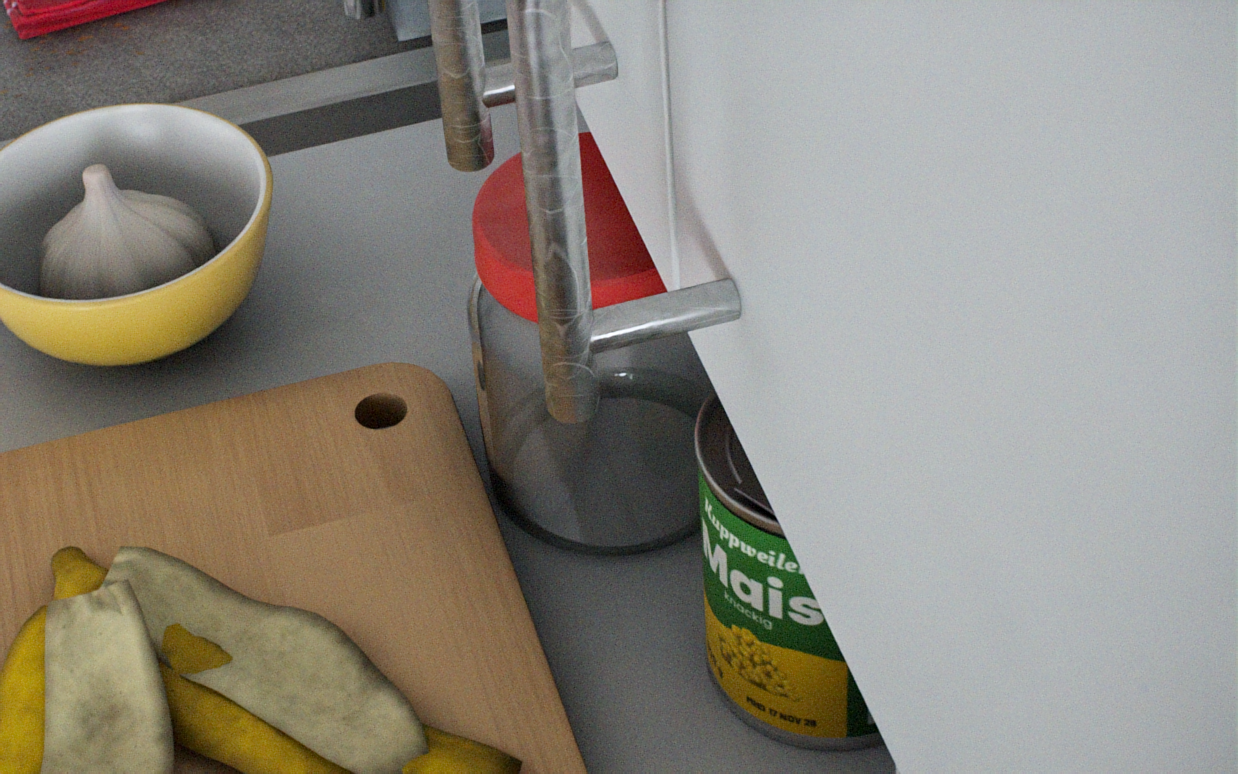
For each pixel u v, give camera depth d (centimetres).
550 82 48.3
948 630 43.7
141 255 75.9
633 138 60.7
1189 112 29.0
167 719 64.0
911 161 39.7
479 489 70.6
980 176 36.6
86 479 72.3
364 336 78.0
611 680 66.7
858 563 48.8
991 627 41.2
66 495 71.9
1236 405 29.6
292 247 81.6
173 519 70.8
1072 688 37.9
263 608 67.2
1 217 78.6
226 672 65.3
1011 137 35.0
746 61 48.4
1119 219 31.8
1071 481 35.8
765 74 47.2
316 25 168.5
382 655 66.3
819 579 52.3
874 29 40.0
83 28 170.8
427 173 83.9
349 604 67.7
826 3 42.2
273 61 165.8
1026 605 39.1
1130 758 36.1
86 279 75.8
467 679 65.4
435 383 74.0
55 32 170.7
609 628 68.1
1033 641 39.2
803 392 50.0
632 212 63.0
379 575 68.5
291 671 65.3
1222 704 32.2
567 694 66.5
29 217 79.6
